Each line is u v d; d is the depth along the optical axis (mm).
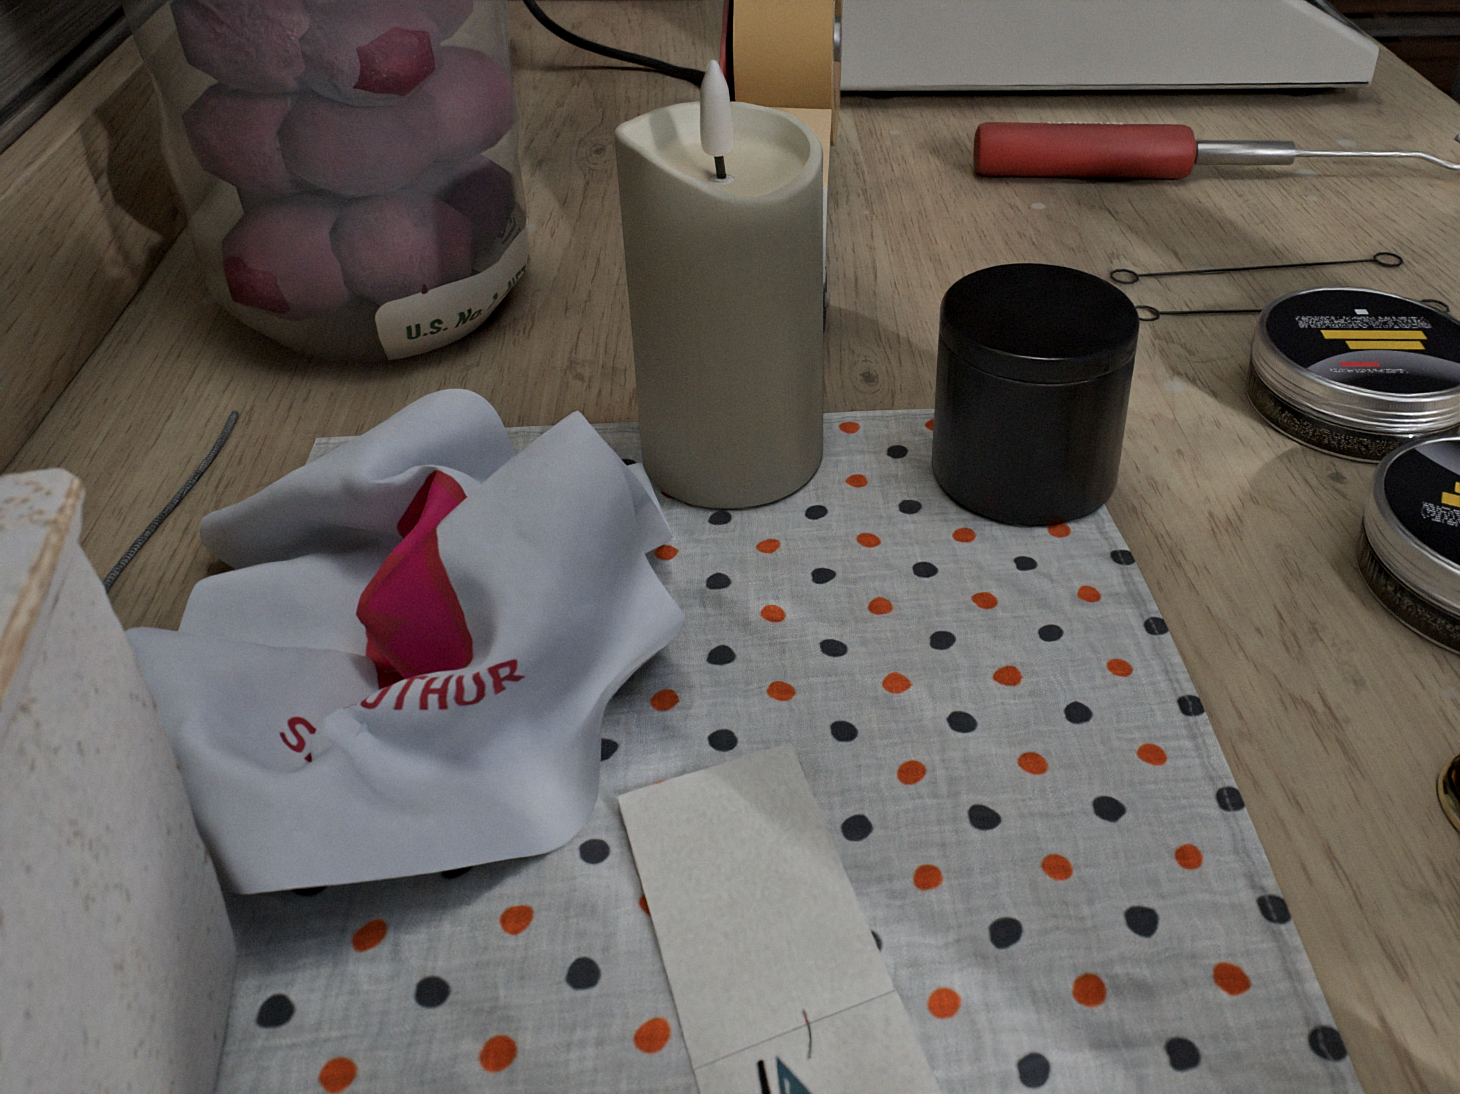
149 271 686
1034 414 502
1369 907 394
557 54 978
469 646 422
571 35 933
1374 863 406
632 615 455
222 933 353
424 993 364
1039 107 915
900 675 462
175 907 319
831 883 390
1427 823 419
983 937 380
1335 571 516
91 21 694
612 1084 345
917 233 750
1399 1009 369
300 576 465
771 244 479
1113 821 414
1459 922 391
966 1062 351
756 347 498
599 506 427
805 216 486
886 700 453
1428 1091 351
